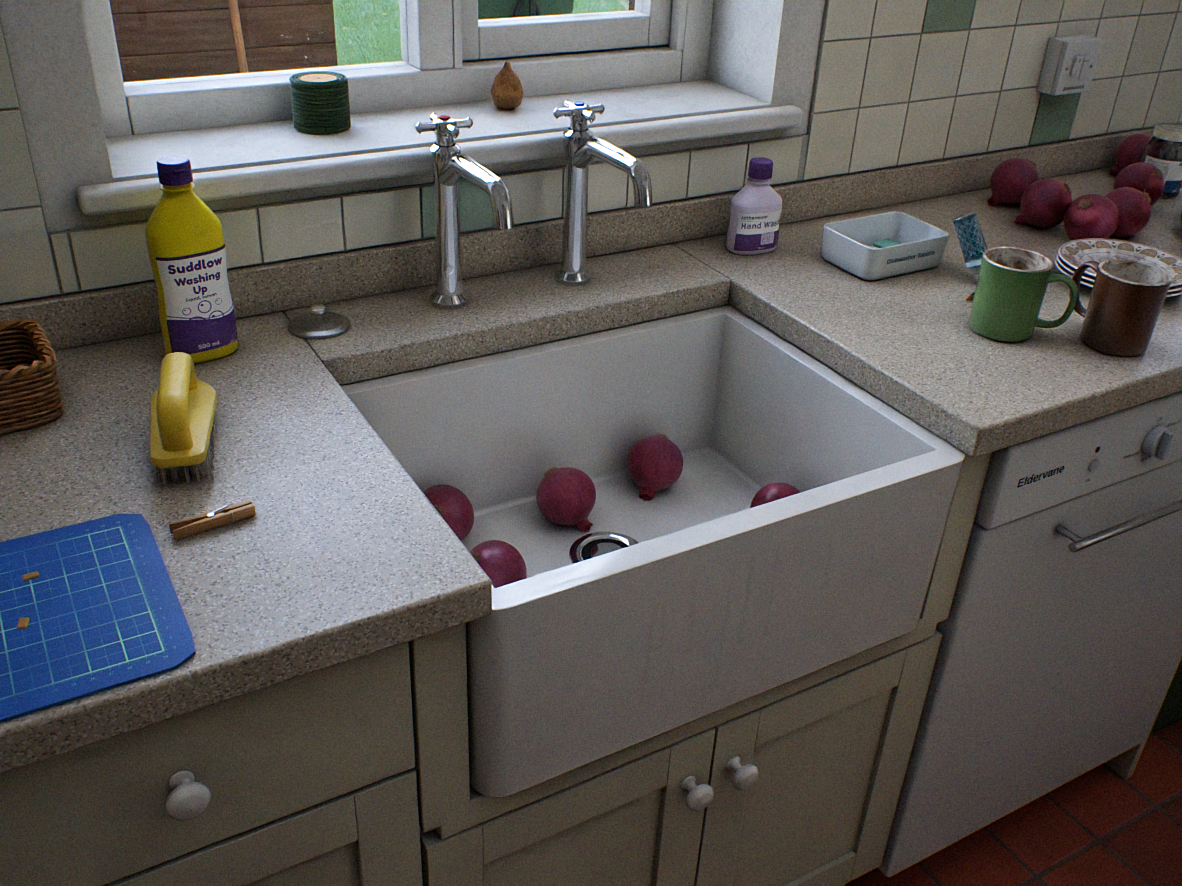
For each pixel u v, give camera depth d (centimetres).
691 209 159.5
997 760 161.5
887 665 135.3
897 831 157.1
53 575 89.6
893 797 152.7
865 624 125.2
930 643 138.0
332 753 95.3
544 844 118.4
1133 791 192.6
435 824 106.6
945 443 122.0
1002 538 132.6
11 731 75.8
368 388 127.6
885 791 150.7
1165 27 194.3
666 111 153.6
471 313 137.2
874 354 131.7
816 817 146.0
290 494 101.5
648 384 148.8
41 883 86.2
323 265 135.2
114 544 93.4
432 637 94.8
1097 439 131.7
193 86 136.4
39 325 114.3
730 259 156.4
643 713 112.2
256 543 94.9
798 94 161.5
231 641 84.1
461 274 138.2
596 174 149.7
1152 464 141.5
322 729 93.4
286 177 126.4
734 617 112.0
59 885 87.2
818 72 160.7
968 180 186.1
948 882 174.9
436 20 146.0
